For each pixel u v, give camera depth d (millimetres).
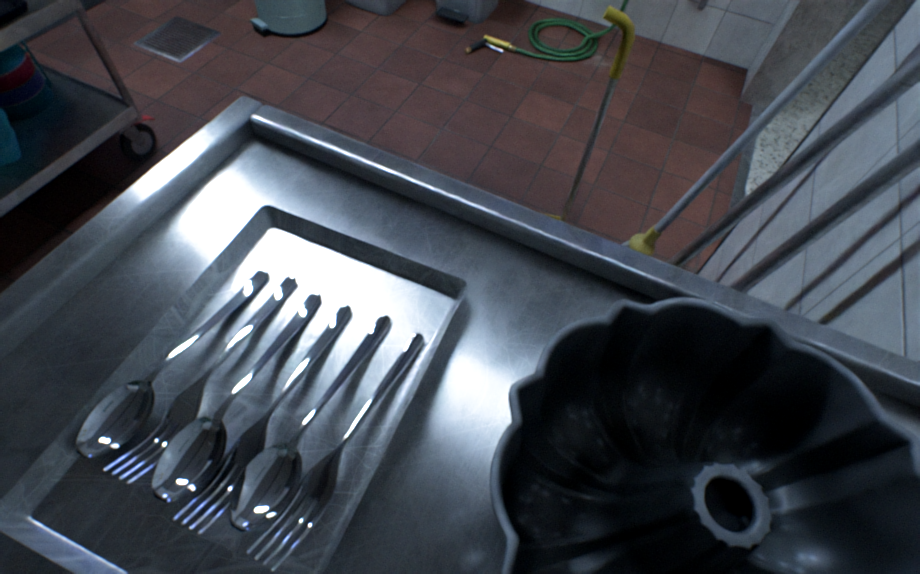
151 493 347
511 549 252
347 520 335
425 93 2011
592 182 1789
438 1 2309
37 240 1509
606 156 1869
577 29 2320
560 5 2402
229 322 422
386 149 1819
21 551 324
